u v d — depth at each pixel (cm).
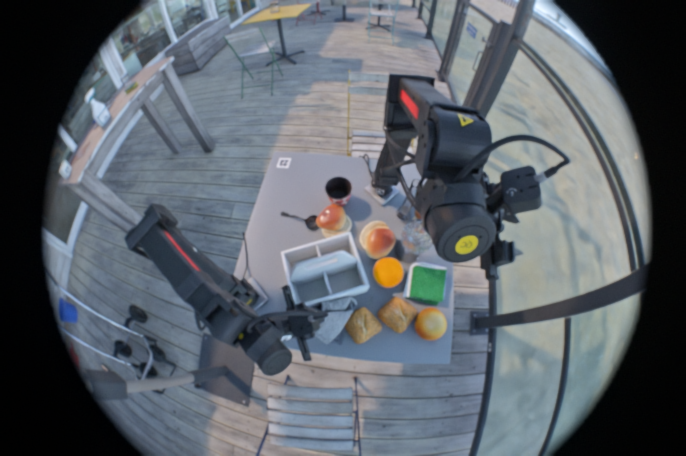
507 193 21.7
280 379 115.4
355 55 262.1
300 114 205.4
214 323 31.0
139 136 212.2
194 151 190.2
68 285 124.1
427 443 95.6
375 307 64.3
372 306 64.4
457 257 21.4
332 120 200.6
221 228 155.8
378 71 242.8
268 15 190.0
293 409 72.5
